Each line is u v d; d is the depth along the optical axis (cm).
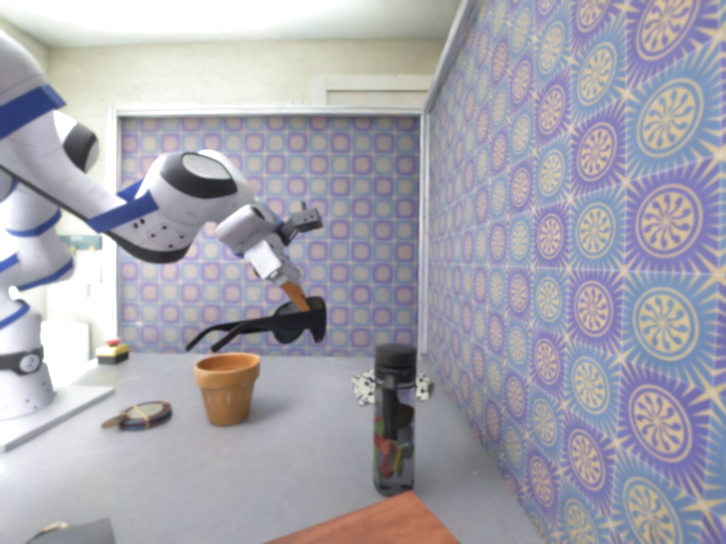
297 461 57.4
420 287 117.1
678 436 23.2
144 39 157.9
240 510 45.6
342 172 119.3
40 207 65.6
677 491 23.0
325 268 120.2
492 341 58.7
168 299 121.2
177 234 45.6
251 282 120.7
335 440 64.5
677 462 23.1
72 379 93.5
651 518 25.1
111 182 117.8
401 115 117.5
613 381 29.8
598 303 32.0
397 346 50.8
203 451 59.8
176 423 69.9
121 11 138.8
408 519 13.9
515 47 49.9
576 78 35.3
